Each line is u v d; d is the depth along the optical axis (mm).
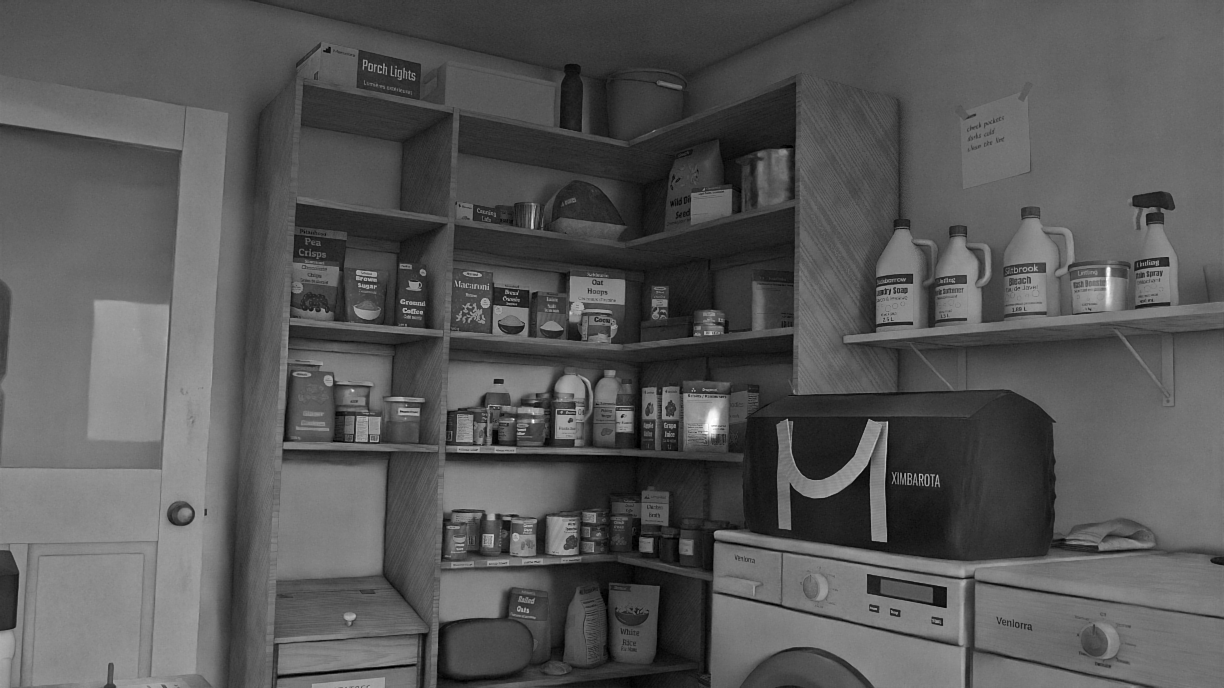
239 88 3094
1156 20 2227
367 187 3286
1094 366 2301
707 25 3233
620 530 3300
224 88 3071
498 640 3028
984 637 1705
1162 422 2159
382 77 3007
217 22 3070
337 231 3139
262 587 2714
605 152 3398
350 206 2841
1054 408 2379
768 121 3013
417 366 3109
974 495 1832
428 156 3155
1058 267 2269
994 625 1691
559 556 3132
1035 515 1917
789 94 2770
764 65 3345
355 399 3038
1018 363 2469
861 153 2748
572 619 3236
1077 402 2330
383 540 3244
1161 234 2026
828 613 2009
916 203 2771
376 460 3248
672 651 3481
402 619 2918
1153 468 2168
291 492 3105
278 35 3164
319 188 3205
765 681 2082
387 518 3232
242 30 3108
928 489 1850
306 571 3113
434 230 3073
